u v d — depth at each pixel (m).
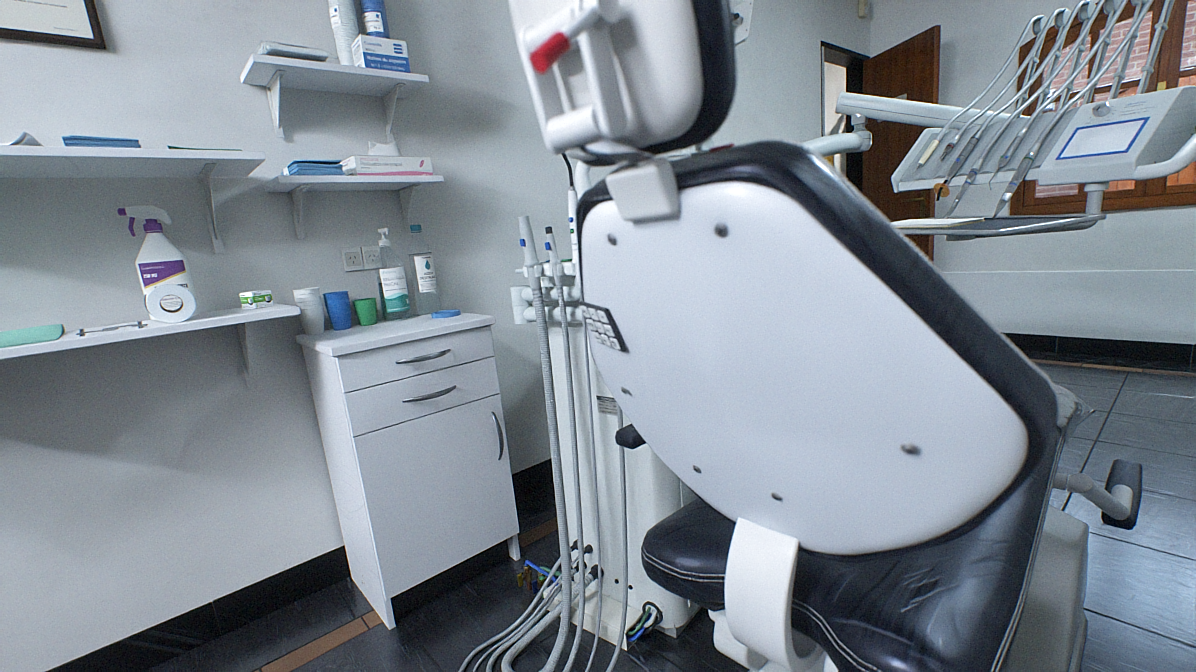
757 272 0.491
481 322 1.511
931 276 0.459
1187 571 1.377
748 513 0.746
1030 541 0.788
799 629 0.762
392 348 1.363
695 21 0.400
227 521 1.479
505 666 1.254
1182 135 1.141
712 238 0.497
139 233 1.305
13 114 1.152
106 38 1.236
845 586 0.729
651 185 0.486
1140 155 1.091
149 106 1.296
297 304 1.480
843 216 0.441
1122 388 2.655
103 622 1.325
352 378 1.305
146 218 1.236
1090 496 0.989
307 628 1.485
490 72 1.880
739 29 1.614
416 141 1.730
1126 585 1.349
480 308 1.937
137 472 1.343
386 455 1.377
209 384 1.424
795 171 0.439
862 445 0.556
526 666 1.277
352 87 1.523
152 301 1.128
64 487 1.257
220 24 1.372
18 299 1.181
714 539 0.865
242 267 1.450
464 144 1.840
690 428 0.724
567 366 1.168
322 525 1.645
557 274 1.123
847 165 4.029
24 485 1.213
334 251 1.598
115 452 1.312
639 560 1.310
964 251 3.617
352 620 1.502
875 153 3.763
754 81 2.915
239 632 1.495
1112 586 1.350
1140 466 1.274
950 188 3.603
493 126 1.906
